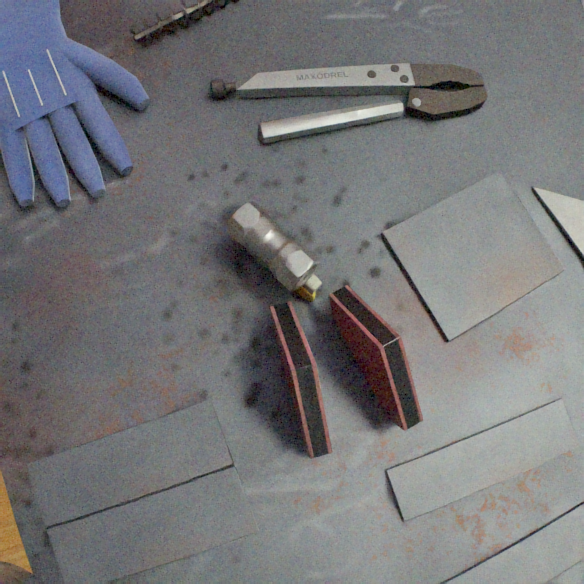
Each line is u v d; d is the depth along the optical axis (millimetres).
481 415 417
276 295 441
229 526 390
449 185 466
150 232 455
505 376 424
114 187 465
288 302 408
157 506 393
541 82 496
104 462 401
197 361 427
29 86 462
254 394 421
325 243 452
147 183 466
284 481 404
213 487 397
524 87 494
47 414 416
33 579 373
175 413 411
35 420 414
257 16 513
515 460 402
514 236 448
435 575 386
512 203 456
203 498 395
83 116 460
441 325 429
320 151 474
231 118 482
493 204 456
